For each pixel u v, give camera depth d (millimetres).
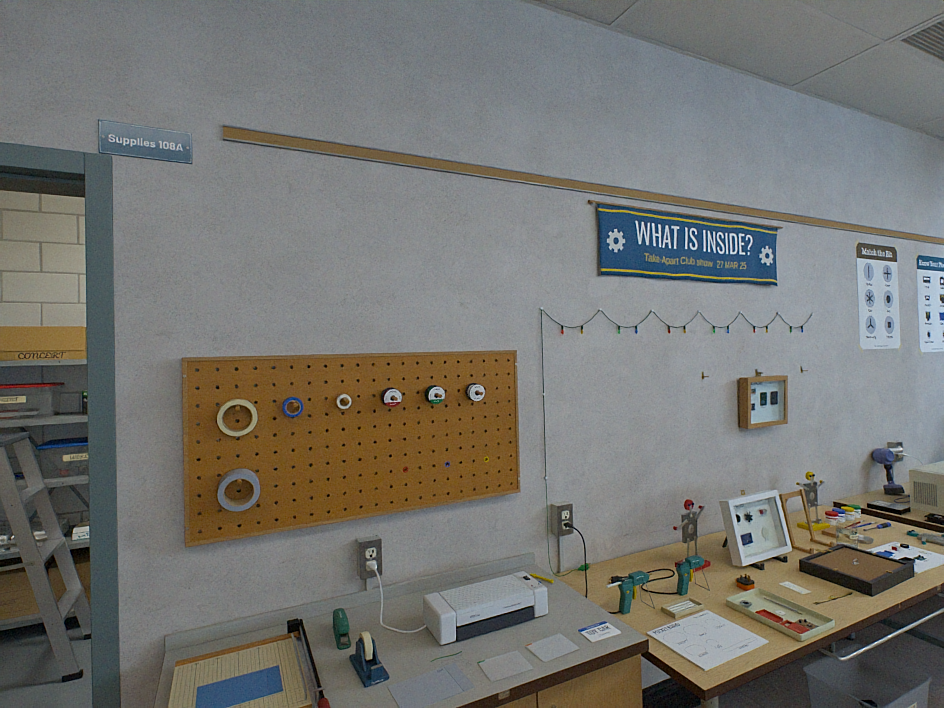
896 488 2828
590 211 2085
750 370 2495
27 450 2796
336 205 1635
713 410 2374
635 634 1414
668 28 2160
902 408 3104
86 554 3226
